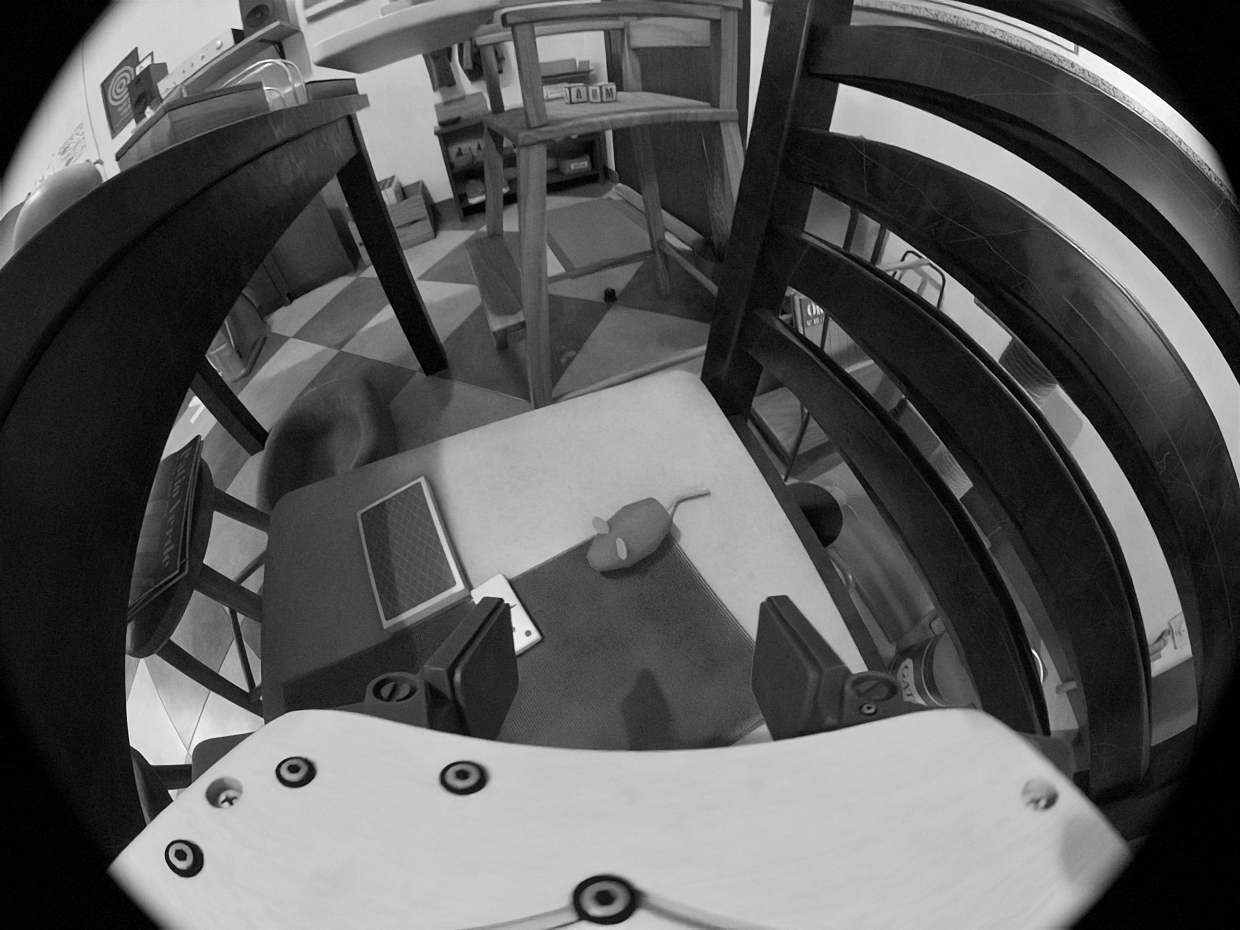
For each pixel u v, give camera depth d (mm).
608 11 311
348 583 237
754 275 249
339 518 271
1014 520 114
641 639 210
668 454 288
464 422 953
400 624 213
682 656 202
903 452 185
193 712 464
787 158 187
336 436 917
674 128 1224
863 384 655
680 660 201
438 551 238
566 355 1070
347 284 1539
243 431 881
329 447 896
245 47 589
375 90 1256
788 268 221
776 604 95
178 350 128
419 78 1311
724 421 308
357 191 643
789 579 226
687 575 230
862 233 743
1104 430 71
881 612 586
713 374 337
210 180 118
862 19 405
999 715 106
